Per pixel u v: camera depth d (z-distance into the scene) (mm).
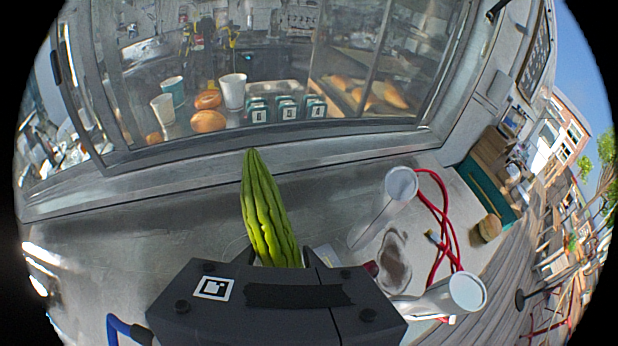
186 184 252
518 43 275
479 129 628
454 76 356
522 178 692
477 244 304
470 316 857
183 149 255
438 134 458
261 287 61
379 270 260
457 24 223
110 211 242
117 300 128
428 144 435
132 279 165
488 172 654
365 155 367
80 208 155
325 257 265
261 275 70
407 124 418
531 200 2102
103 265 151
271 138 312
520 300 796
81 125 119
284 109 284
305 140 341
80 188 166
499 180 605
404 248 291
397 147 389
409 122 420
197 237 249
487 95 432
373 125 379
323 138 354
